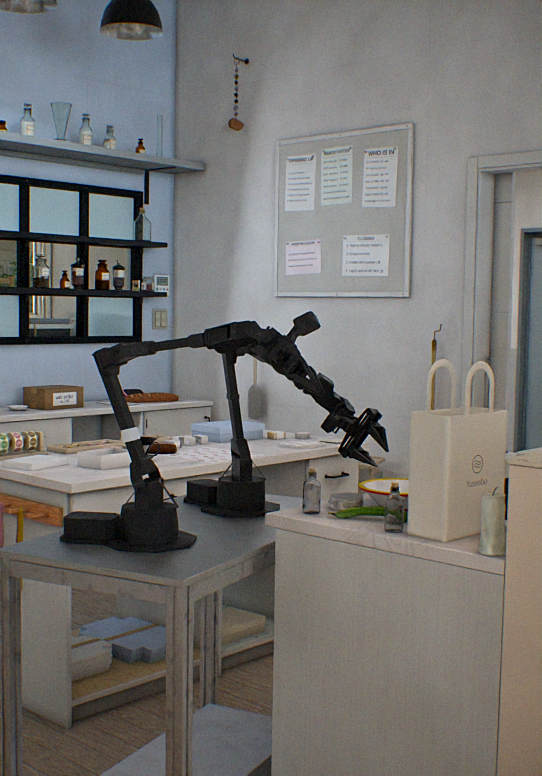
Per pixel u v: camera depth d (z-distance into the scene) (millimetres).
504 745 1879
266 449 4045
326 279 5378
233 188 5838
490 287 4857
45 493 3314
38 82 5426
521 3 4553
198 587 2024
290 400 5608
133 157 5581
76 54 5594
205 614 2989
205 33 5941
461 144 4800
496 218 4838
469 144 4771
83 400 5780
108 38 5748
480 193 4741
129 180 5925
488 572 1890
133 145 5931
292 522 2218
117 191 5842
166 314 6193
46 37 5444
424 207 4958
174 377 6250
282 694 2260
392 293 5088
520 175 7987
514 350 8089
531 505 1822
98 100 5725
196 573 2020
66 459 3572
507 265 4809
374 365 5206
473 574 1911
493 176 4818
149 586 2007
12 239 5371
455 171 4829
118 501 3366
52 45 5476
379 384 5189
